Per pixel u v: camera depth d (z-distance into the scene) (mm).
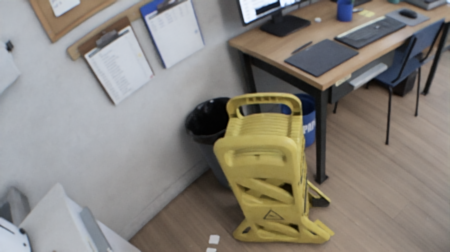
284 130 986
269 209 1224
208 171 1769
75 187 1084
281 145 845
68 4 526
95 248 681
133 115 1113
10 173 751
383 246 1560
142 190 1456
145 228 1620
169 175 1552
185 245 1573
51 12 498
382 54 1135
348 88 1179
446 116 1962
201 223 1625
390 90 1483
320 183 1712
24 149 757
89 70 799
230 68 1353
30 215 639
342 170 1753
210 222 1627
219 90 1409
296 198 1135
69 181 1038
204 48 1147
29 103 667
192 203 1679
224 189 1712
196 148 1581
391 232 1592
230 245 1570
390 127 1901
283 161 935
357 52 1084
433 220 1620
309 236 1478
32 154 803
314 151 1814
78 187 1099
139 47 885
